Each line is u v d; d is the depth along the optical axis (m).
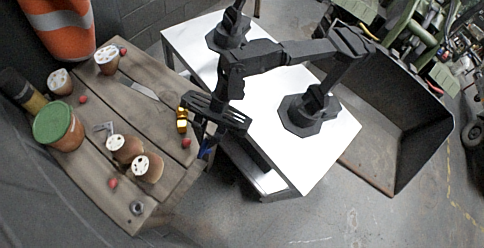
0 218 0.119
